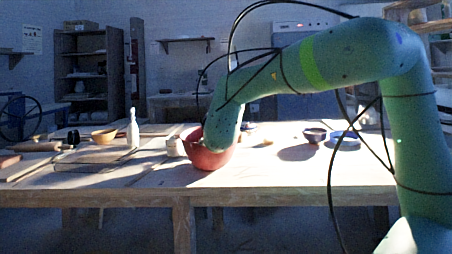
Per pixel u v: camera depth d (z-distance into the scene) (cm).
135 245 164.4
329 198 60.7
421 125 49.4
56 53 364.4
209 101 332.5
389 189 87.4
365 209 174.1
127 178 102.7
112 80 365.1
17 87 306.7
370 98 517.4
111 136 150.4
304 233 167.8
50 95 354.8
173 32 397.7
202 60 391.8
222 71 388.4
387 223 166.2
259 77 60.1
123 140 156.7
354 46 39.9
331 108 311.2
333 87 47.3
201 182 96.0
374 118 157.3
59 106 282.1
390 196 94.9
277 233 169.1
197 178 99.5
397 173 53.0
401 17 186.0
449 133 128.3
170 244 163.7
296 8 384.5
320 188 89.2
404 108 51.0
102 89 402.1
